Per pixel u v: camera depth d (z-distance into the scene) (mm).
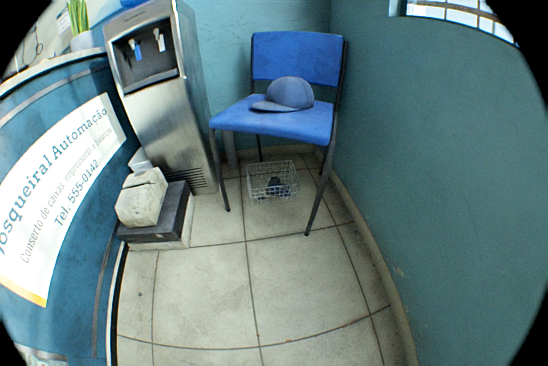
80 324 214
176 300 541
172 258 666
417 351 281
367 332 439
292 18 508
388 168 509
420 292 356
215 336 461
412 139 372
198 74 580
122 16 177
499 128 91
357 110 609
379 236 600
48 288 148
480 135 148
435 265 313
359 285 573
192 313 513
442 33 114
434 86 231
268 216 822
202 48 571
